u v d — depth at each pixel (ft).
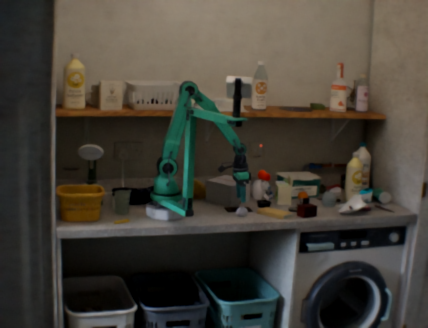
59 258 8.779
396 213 10.229
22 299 2.546
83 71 9.658
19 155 2.428
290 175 10.579
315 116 10.619
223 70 10.933
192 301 10.663
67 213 8.933
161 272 10.902
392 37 10.862
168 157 9.239
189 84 9.101
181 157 11.041
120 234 8.876
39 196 2.509
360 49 11.586
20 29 2.329
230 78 7.821
